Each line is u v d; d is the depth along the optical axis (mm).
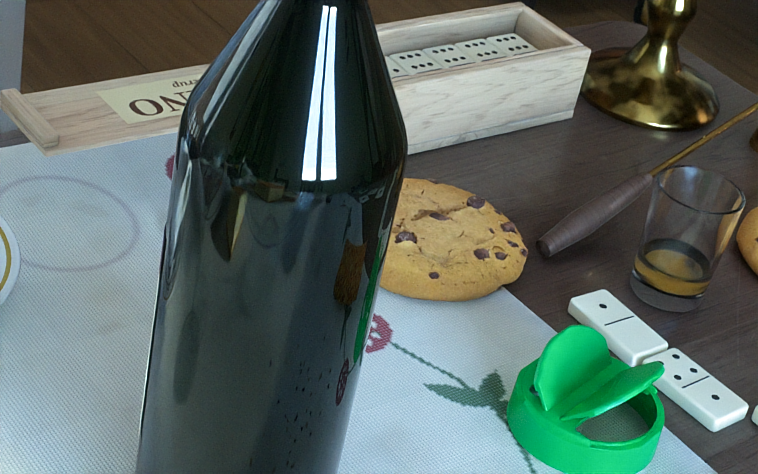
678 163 901
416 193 791
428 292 733
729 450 689
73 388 643
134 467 611
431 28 894
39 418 624
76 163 775
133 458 615
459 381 693
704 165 904
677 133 932
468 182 840
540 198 839
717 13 3043
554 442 650
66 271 708
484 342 721
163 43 2525
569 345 670
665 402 710
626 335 734
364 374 685
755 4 3116
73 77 2382
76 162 775
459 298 738
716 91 989
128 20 2569
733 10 3070
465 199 795
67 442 616
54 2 2574
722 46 2917
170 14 2614
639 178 823
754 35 2987
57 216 739
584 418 659
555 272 782
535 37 925
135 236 740
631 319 746
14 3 1538
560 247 787
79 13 2558
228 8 2672
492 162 862
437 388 686
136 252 730
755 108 880
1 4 1530
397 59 877
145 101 759
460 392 687
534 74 878
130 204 759
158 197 769
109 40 2501
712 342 756
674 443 685
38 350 659
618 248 812
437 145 861
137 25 2560
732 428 703
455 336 721
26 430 617
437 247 752
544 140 894
